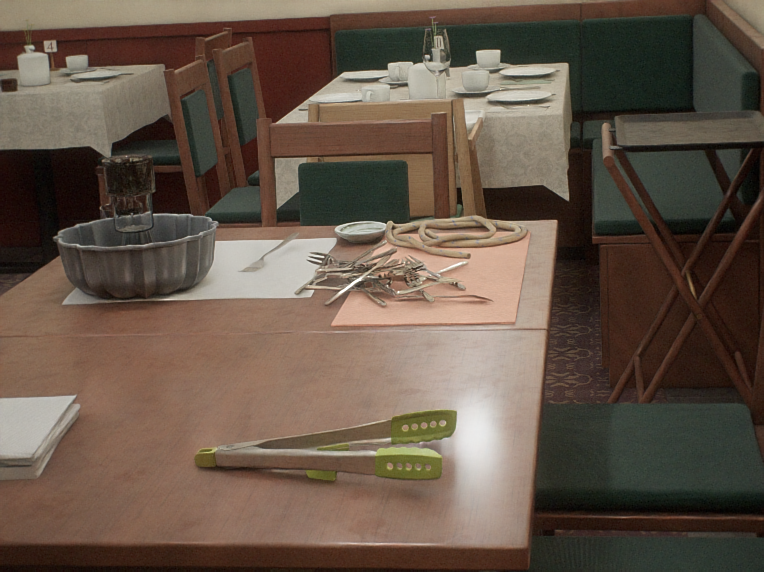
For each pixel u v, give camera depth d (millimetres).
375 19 5681
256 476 1555
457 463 1559
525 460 1557
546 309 2115
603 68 5562
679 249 3748
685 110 5610
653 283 3919
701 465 2225
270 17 5788
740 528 2122
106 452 1651
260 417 1735
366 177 3095
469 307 2138
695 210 3961
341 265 2442
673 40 5499
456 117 3405
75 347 2062
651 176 4459
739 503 2122
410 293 2175
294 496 1497
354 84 4856
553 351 4366
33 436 1628
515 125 3987
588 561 1929
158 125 5967
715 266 3884
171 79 4205
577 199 5333
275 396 1806
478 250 2478
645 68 5540
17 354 2045
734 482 2155
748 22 4512
